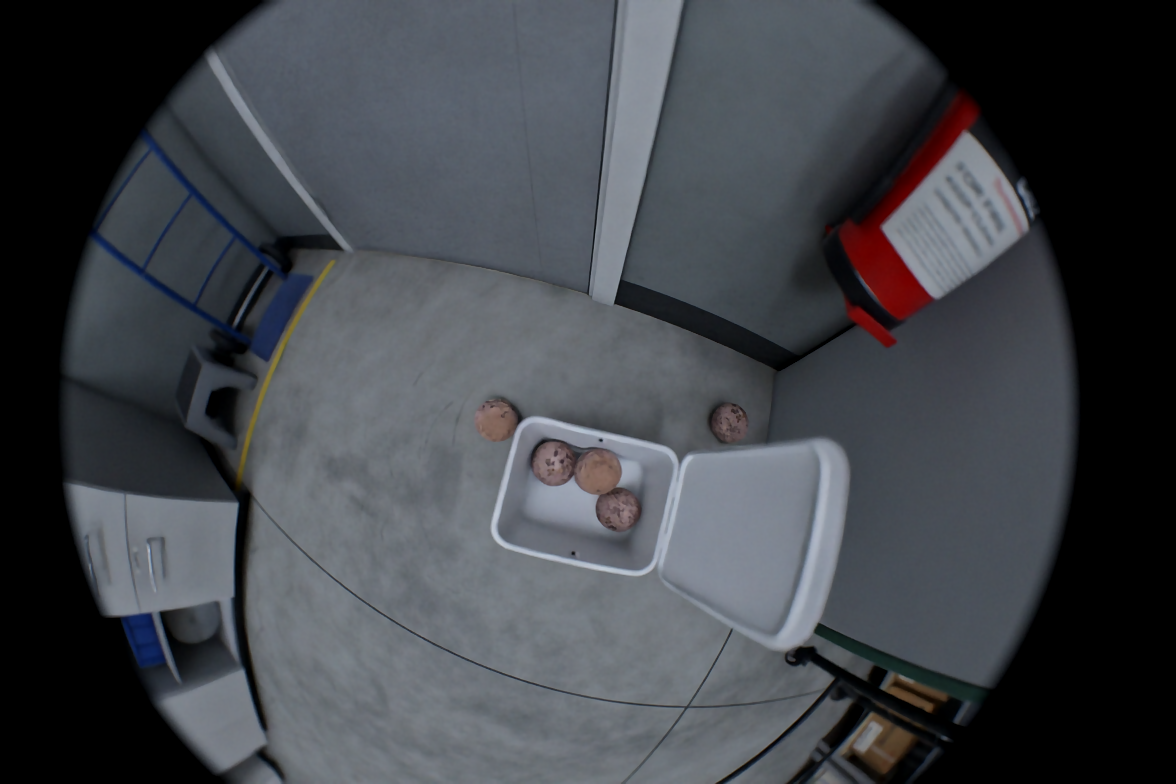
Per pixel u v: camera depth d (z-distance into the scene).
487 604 0.514
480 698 0.443
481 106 0.255
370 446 0.593
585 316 0.672
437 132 0.306
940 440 0.147
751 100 0.150
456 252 0.661
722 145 0.229
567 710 0.439
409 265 0.722
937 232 0.069
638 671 0.470
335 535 0.536
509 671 0.470
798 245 0.310
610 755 0.385
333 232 0.632
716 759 0.346
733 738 0.372
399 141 0.321
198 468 0.387
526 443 0.484
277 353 0.661
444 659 0.471
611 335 0.660
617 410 0.617
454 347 0.653
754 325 0.537
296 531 0.529
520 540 0.412
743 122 0.184
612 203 0.387
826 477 0.176
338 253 0.758
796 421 0.499
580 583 0.529
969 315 0.097
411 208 0.515
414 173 0.405
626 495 0.503
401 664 0.457
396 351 0.652
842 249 0.192
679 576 0.318
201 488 0.345
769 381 0.637
